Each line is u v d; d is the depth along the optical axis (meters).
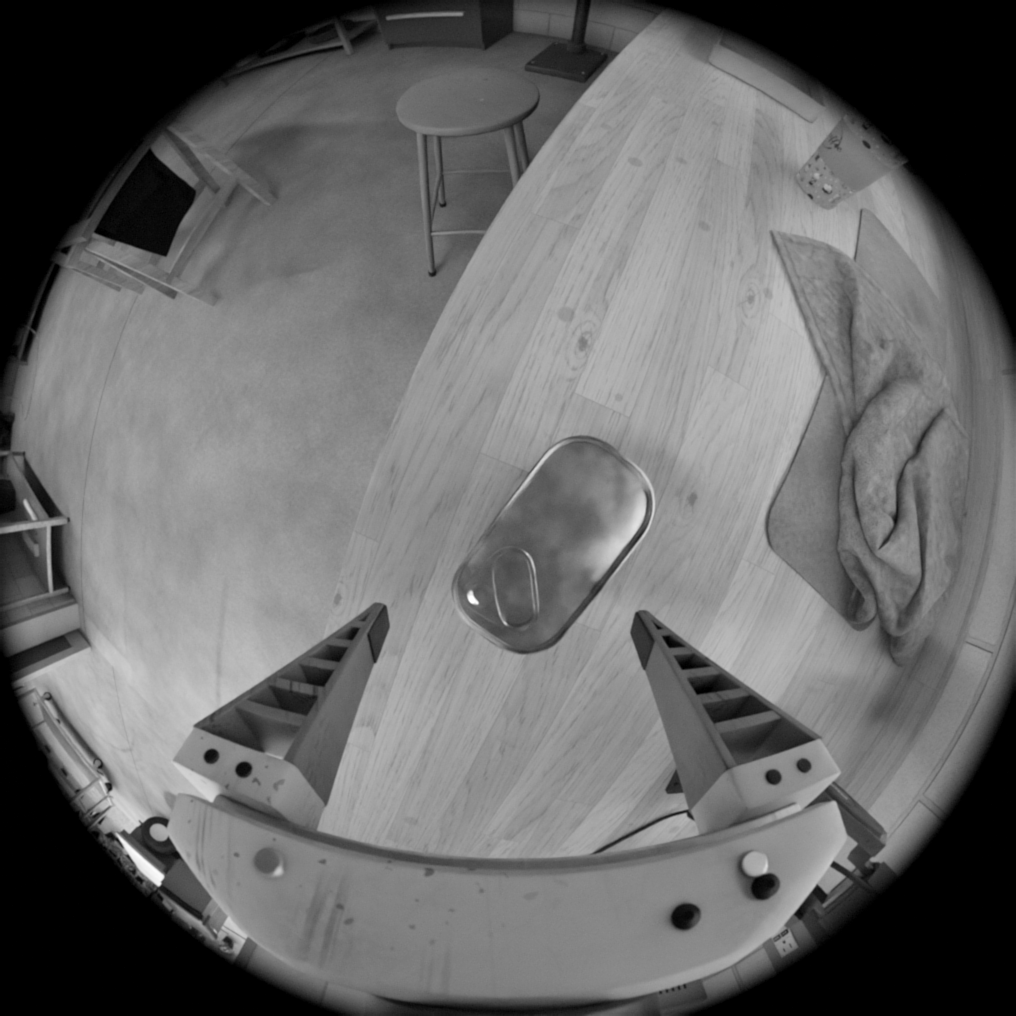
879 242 0.204
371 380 1.097
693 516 0.236
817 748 0.058
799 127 0.189
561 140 0.206
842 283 0.211
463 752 0.252
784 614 0.244
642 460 0.232
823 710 0.255
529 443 0.231
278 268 1.047
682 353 0.226
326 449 1.116
